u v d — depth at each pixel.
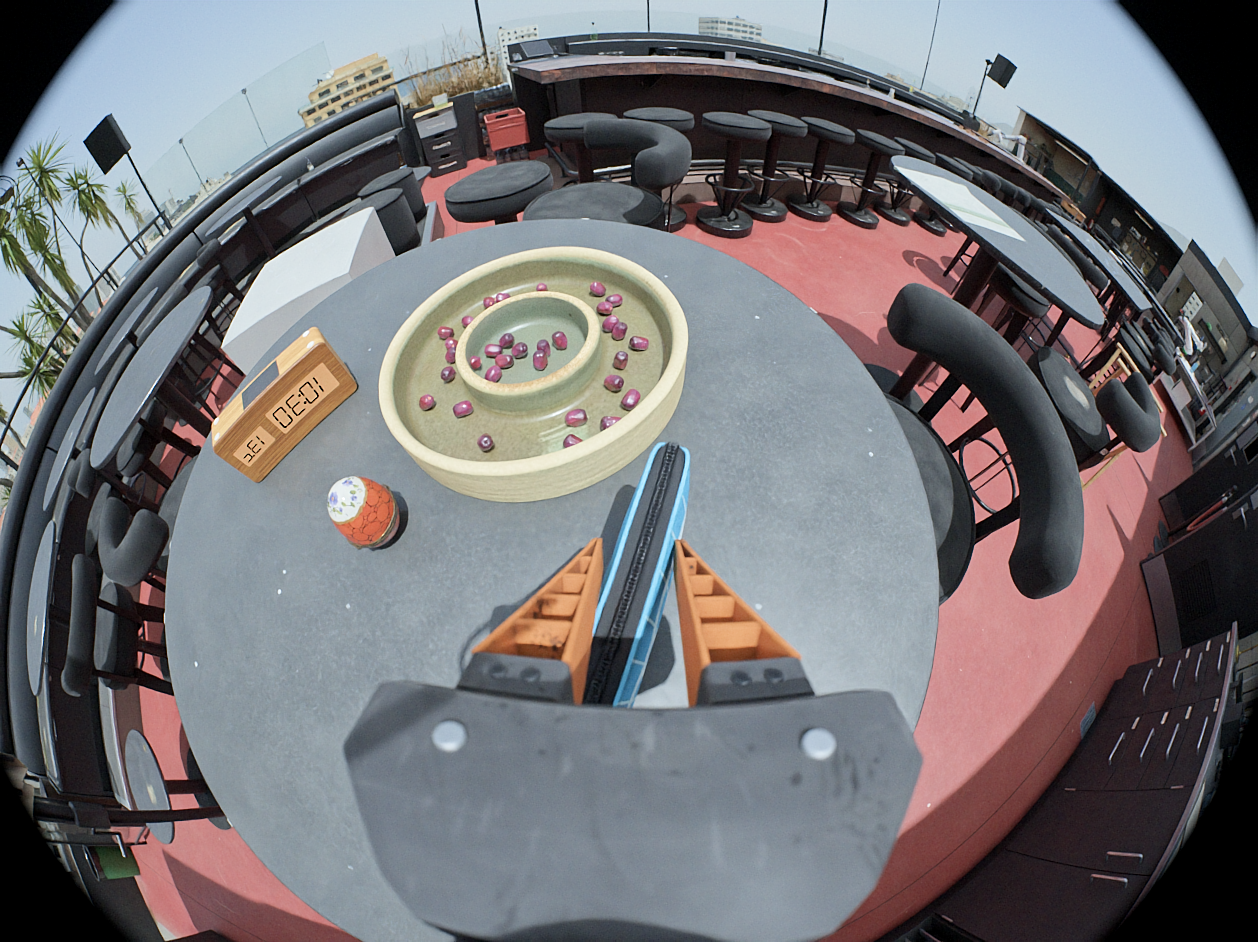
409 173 1.825
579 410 0.277
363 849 0.139
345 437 0.300
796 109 1.998
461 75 2.582
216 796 0.128
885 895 0.546
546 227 0.445
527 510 0.260
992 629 0.991
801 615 0.217
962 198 0.634
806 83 1.608
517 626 0.099
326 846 0.133
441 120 2.700
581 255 0.341
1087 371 1.229
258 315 0.735
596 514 0.257
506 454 0.276
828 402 0.293
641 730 0.055
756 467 0.268
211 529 0.259
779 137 1.820
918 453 0.520
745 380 0.305
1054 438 0.302
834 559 0.232
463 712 0.057
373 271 0.439
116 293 1.147
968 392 1.549
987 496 1.265
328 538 0.254
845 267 2.051
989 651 0.952
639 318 0.338
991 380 0.397
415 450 0.238
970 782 0.707
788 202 2.384
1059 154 3.348
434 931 0.108
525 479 0.235
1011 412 0.376
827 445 0.273
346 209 2.592
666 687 0.203
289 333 0.395
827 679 0.195
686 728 0.055
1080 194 3.427
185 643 0.198
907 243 2.308
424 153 3.147
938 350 0.452
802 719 0.054
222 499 0.275
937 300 0.413
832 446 0.273
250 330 0.732
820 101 1.921
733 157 1.787
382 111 2.353
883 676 0.190
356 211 1.567
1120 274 0.822
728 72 1.547
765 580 0.229
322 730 0.182
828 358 0.316
